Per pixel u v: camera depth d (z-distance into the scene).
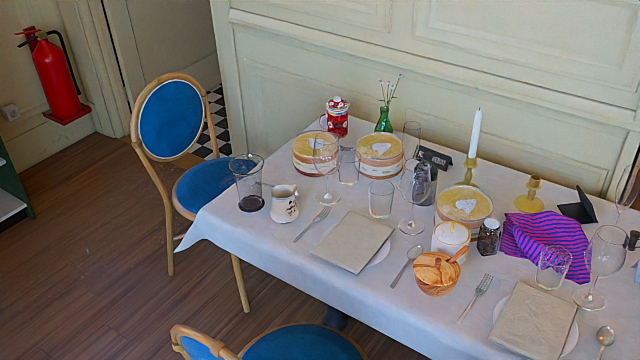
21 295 2.439
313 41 2.098
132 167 3.161
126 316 2.335
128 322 2.311
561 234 1.556
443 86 1.896
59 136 3.276
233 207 1.712
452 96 1.901
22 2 2.857
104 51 3.096
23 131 3.096
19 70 2.969
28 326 2.307
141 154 2.078
